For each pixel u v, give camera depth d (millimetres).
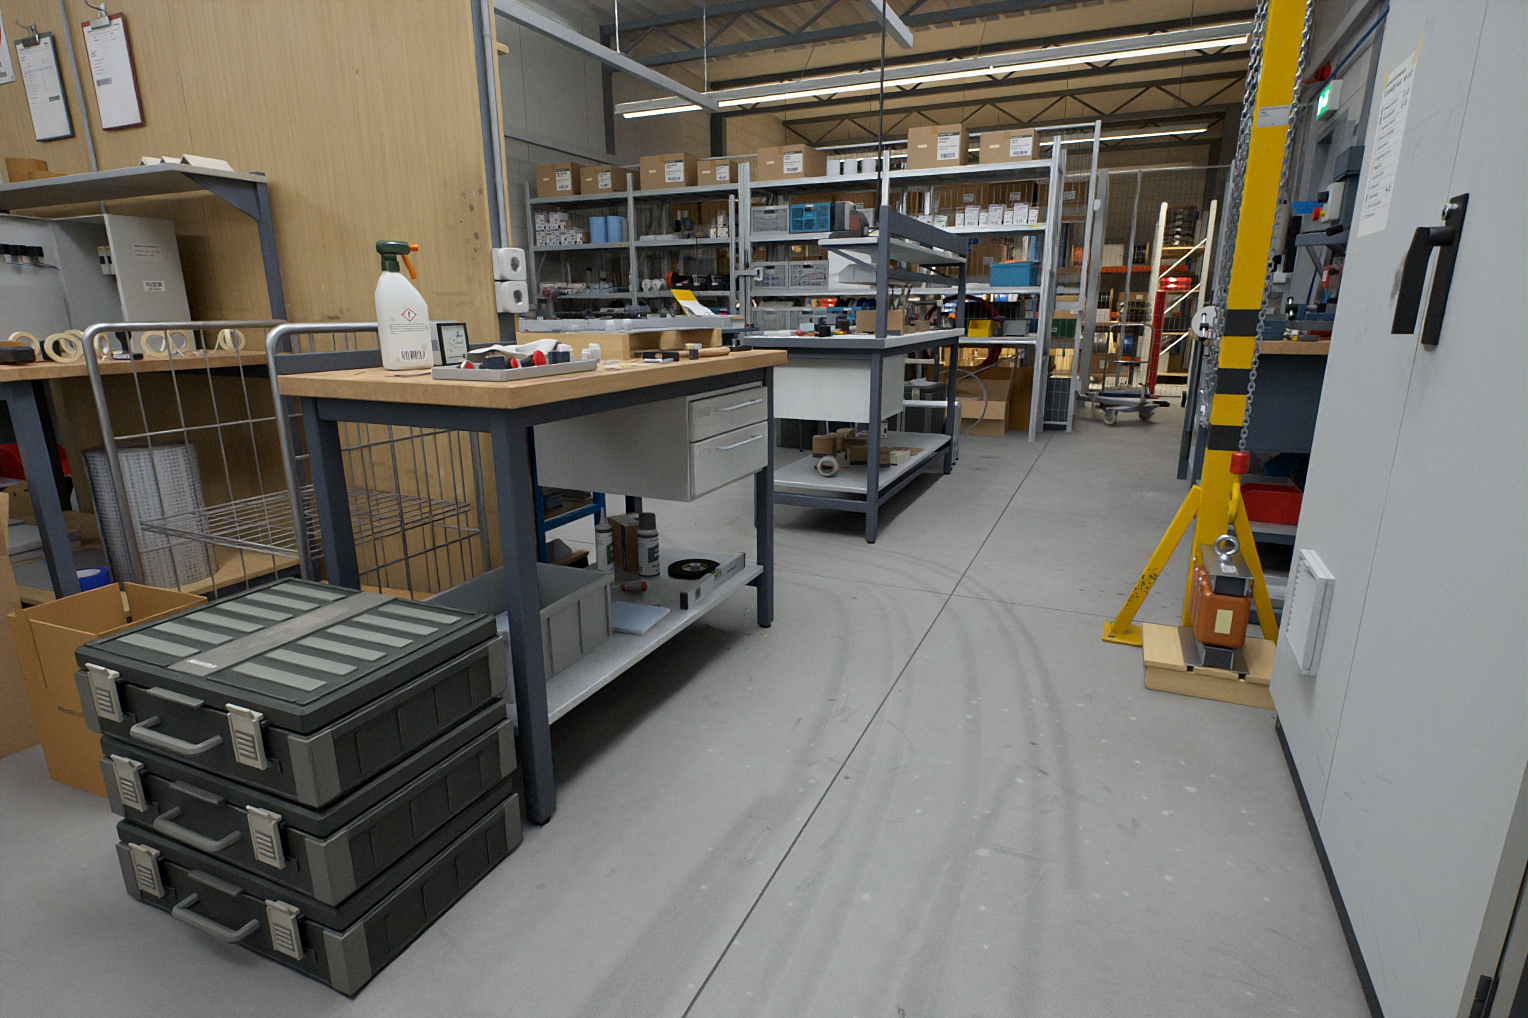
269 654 1260
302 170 2302
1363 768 1238
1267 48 2013
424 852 1322
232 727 1131
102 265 2516
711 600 2247
